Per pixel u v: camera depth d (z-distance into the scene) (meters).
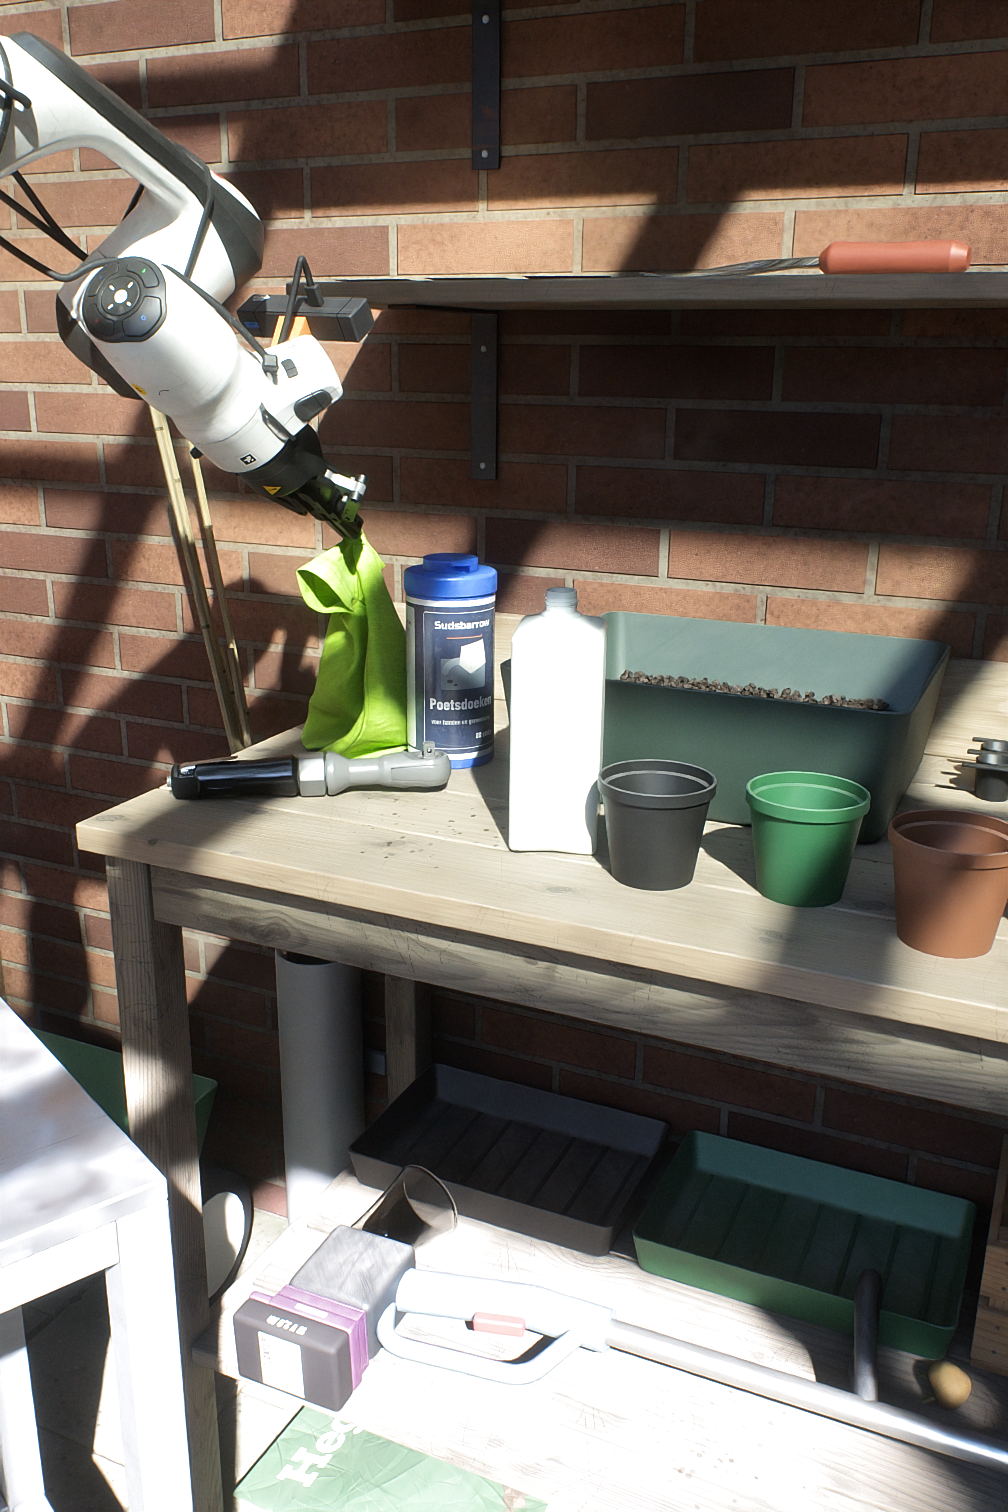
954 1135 1.438
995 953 0.878
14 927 2.001
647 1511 1.095
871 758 1.033
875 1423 1.118
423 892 0.968
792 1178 1.504
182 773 1.150
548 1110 1.626
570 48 1.293
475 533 1.484
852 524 1.304
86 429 1.679
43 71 0.852
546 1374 1.241
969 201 1.182
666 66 1.260
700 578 1.386
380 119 1.397
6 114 0.831
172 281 0.939
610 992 0.950
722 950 0.878
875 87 1.189
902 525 1.284
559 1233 1.407
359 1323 1.209
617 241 1.326
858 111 1.200
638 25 1.260
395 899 0.979
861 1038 0.876
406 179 1.403
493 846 1.060
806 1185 1.498
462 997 1.674
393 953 1.025
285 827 1.096
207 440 1.033
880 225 1.218
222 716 1.560
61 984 1.991
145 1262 0.804
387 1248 1.295
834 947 0.884
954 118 1.169
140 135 0.923
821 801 0.990
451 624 1.208
